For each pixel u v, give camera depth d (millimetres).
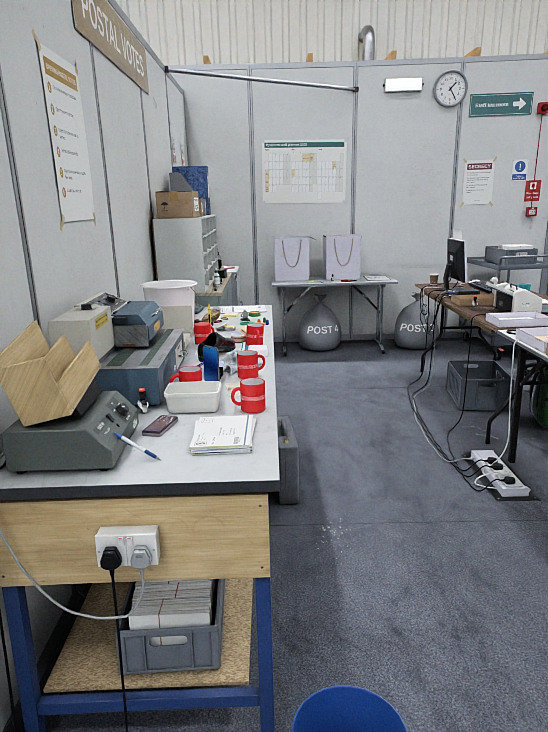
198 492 1376
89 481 1387
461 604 2170
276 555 2484
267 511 1406
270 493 3006
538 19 9859
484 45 9953
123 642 1618
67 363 1563
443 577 2322
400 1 9751
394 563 2414
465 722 1697
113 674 1662
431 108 5572
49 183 2049
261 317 3286
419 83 5435
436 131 5630
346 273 5614
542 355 2675
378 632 2038
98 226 2615
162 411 1838
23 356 1462
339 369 5163
